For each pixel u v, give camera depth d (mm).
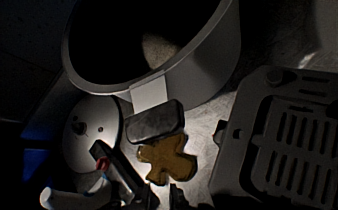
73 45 327
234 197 132
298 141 130
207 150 318
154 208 331
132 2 422
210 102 343
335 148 117
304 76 138
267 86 148
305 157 120
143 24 449
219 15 176
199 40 178
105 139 415
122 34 455
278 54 309
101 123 430
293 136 127
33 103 466
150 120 166
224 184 141
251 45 338
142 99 189
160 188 337
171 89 250
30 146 491
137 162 380
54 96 473
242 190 134
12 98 423
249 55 334
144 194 144
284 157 131
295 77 145
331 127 118
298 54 294
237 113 154
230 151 147
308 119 125
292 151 124
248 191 141
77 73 274
